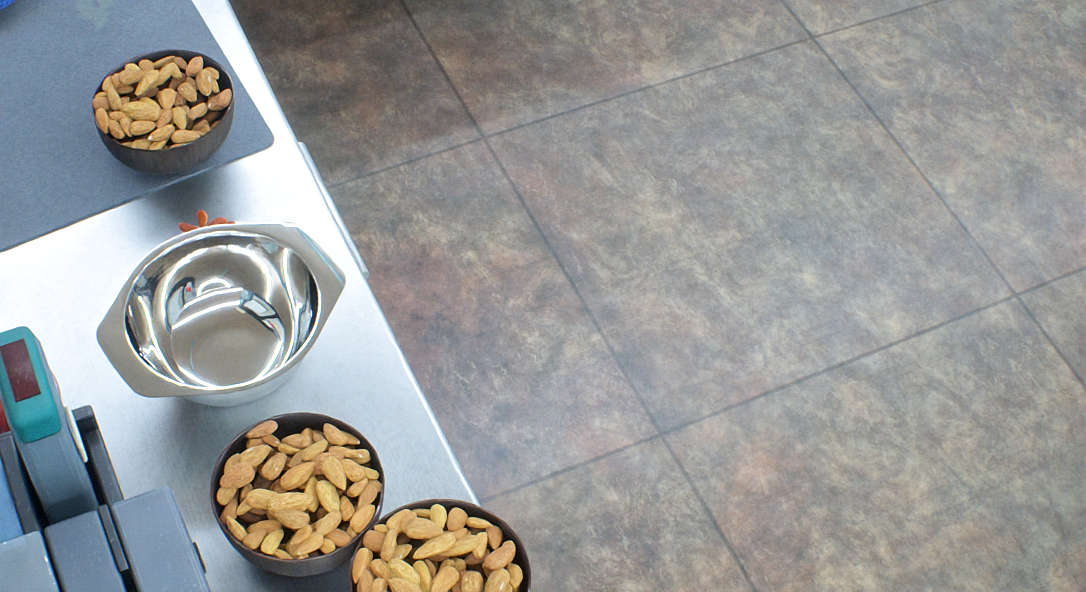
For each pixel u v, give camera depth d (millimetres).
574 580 2105
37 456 963
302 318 1200
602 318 2369
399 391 1188
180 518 987
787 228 2483
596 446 2233
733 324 2367
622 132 2598
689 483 2200
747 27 2760
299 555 1043
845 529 2159
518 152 2566
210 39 1409
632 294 2397
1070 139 2621
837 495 2192
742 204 2511
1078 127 2639
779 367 2322
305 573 1051
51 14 1428
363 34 2727
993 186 2550
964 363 2333
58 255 1259
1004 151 2598
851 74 2697
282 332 1211
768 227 2483
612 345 2339
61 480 991
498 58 2697
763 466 2219
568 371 2310
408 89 2647
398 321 2357
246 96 1366
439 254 2435
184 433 1160
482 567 1055
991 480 2210
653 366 2318
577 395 2285
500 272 2417
